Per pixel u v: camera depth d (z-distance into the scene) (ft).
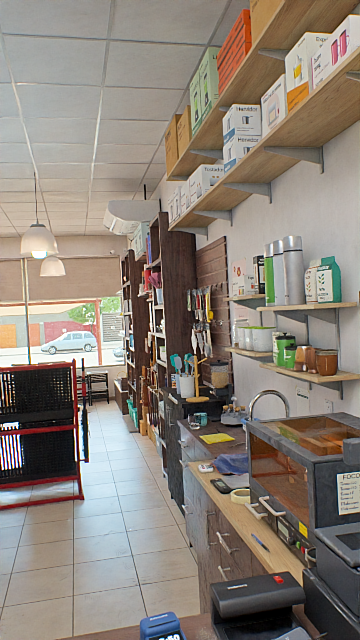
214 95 9.434
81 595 9.983
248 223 10.653
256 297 8.785
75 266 32.637
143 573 10.705
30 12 8.749
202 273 14.384
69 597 9.936
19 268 31.945
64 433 16.405
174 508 14.181
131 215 20.195
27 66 10.594
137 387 23.411
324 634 3.421
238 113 8.279
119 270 33.199
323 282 6.806
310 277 7.150
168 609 9.353
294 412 8.909
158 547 11.862
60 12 8.795
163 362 15.646
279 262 7.898
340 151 6.940
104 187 20.820
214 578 7.320
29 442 16.221
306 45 5.693
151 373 20.347
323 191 7.462
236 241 11.486
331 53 5.175
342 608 3.289
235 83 8.262
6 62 10.368
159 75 11.308
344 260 6.997
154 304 16.768
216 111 9.378
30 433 15.782
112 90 11.932
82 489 15.775
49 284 32.303
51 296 32.329
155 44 10.005
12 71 10.770
